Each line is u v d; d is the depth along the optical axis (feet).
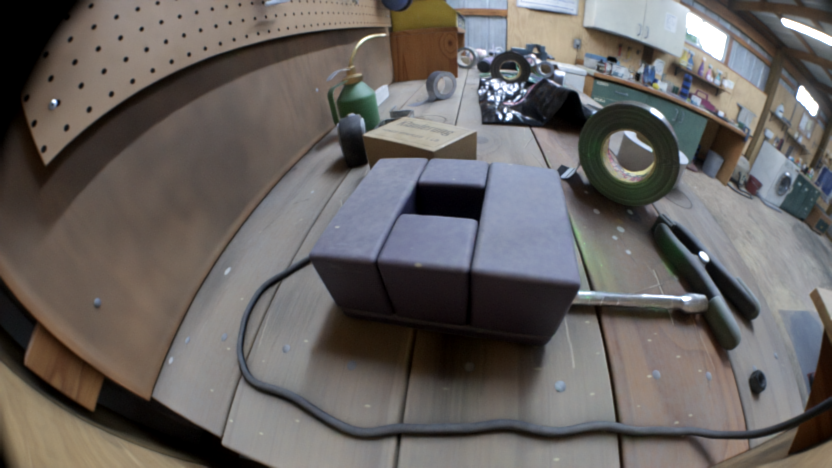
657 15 3.849
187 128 0.525
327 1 0.906
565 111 1.393
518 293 0.437
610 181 0.876
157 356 0.524
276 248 0.830
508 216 0.498
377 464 0.448
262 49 0.718
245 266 0.788
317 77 1.225
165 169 0.490
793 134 4.748
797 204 6.327
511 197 0.537
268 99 0.899
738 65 4.291
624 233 0.814
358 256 0.449
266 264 0.785
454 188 0.583
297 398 0.504
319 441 0.470
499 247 0.448
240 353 0.567
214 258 0.799
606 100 6.397
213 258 0.793
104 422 0.298
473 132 0.886
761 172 6.902
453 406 0.518
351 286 0.511
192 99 0.495
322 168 1.179
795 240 5.681
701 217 0.908
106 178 0.268
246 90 0.742
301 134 1.243
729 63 4.498
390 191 0.567
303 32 0.861
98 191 0.251
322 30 1.014
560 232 0.469
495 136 1.301
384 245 0.469
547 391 0.526
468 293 0.473
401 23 2.044
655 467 0.397
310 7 0.806
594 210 0.886
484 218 0.497
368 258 0.446
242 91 0.722
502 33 6.760
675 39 4.279
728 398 0.447
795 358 2.885
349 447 0.466
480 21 6.451
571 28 5.799
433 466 0.448
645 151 0.956
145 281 0.483
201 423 0.462
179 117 0.473
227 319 0.656
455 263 0.429
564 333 0.605
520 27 6.138
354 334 0.621
